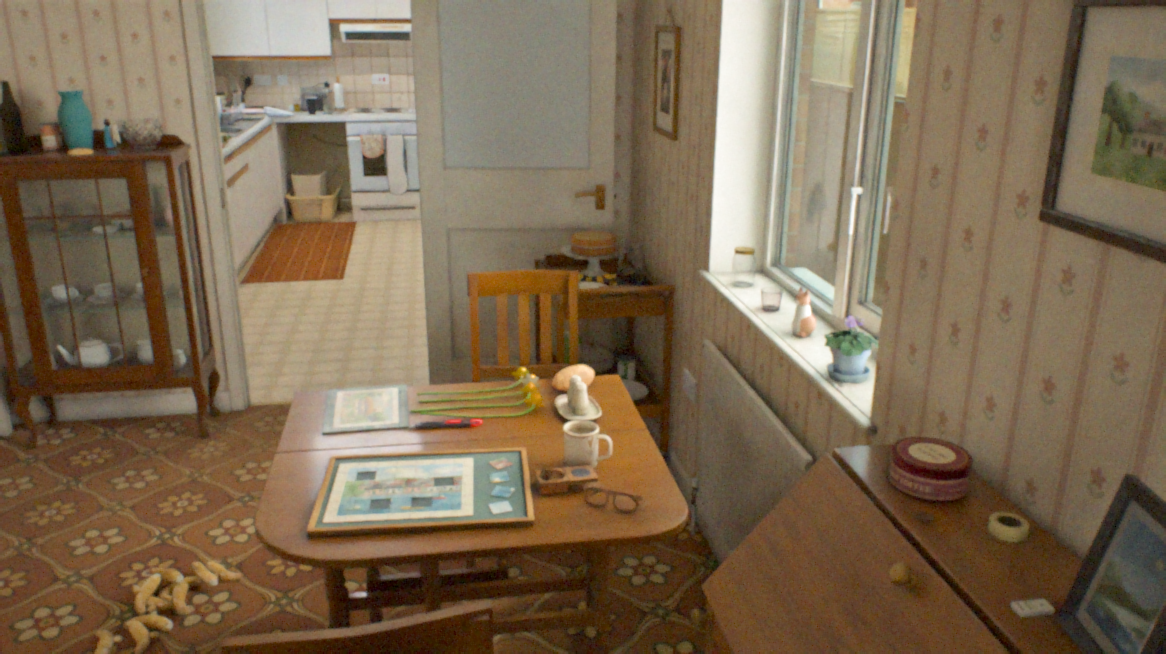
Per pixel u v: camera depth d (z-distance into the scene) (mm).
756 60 2927
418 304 5870
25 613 2850
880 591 1345
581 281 3729
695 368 3355
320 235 7637
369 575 2732
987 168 1539
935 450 1520
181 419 4205
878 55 2309
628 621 2827
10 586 2983
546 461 2211
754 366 2725
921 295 1767
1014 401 1495
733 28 2884
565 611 2651
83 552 3171
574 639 2745
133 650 2688
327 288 6198
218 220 4017
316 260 6873
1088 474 1331
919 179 1755
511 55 3914
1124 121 1216
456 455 2222
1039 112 1401
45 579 3020
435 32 3862
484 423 2412
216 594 2947
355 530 1896
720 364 2847
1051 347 1399
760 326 2590
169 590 2916
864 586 1375
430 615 1373
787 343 2460
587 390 2626
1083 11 1275
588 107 3988
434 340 4291
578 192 4086
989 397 1563
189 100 3861
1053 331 1393
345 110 8206
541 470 2092
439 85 3930
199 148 3914
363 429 2363
